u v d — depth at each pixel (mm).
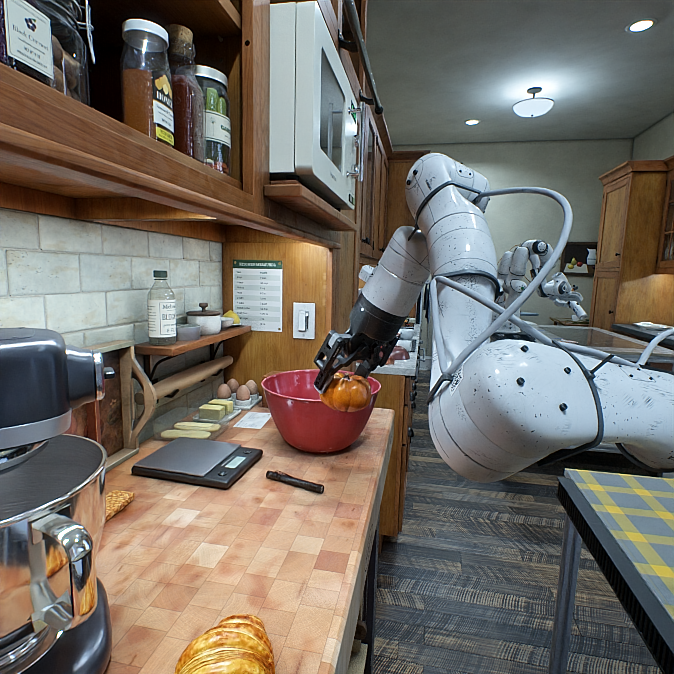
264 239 1395
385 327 596
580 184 5399
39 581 369
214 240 1347
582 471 1053
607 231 4337
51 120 331
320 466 927
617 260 4056
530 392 295
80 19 458
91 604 369
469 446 324
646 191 3861
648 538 785
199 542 658
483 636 1604
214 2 617
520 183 5532
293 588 567
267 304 1411
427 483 2777
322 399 665
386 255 575
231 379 1376
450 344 410
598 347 2916
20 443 375
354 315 612
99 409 887
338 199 1053
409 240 549
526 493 2677
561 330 3806
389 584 1863
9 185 680
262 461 944
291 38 754
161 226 1076
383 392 1954
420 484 2761
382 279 576
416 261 554
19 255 709
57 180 645
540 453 303
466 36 3095
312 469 912
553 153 5411
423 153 3421
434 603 1761
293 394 1138
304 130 768
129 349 930
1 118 292
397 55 3392
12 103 299
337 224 1166
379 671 1452
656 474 2980
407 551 2089
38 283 747
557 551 2115
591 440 306
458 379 334
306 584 575
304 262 1368
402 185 3530
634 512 872
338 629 504
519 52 3296
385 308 583
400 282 568
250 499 786
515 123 4828
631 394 330
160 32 508
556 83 3805
